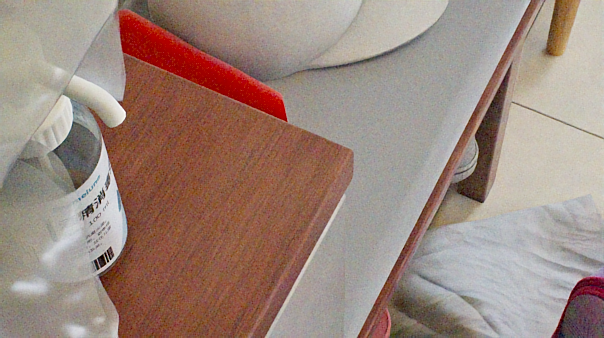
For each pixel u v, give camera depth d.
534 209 1.537
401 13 1.142
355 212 1.074
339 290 0.626
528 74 1.646
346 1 1.114
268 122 0.544
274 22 1.083
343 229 0.578
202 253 0.516
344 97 1.127
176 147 0.539
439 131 1.111
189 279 0.510
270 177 0.531
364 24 1.139
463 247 1.466
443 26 1.161
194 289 0.508
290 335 0.563
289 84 1.134
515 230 1.516
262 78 1.130
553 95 1.631
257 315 0.503
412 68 1.140
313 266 0.551
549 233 1.530
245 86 1.092
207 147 0.539
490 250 1.485
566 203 1.543
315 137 0.540
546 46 1.659
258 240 0.518
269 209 0.524
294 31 1.095
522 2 1.182
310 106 1.123
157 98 0.550
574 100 1.627
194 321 0.502
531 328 1.459
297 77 1.138
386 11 1.143
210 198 0.527
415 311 1.400
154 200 0.527
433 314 1.386
